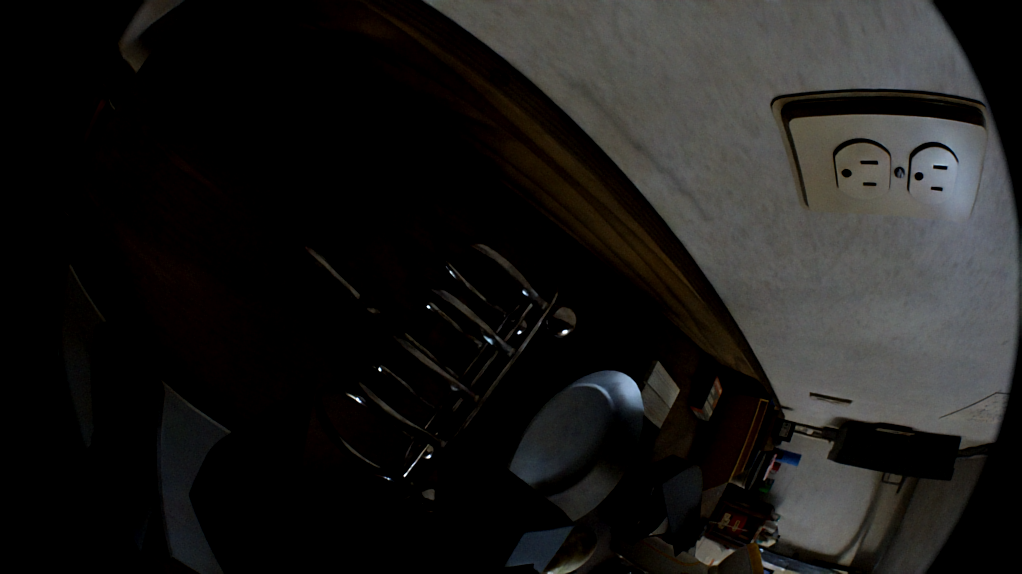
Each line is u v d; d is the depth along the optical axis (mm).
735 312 287
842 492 1375
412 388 172
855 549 854
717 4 59
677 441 398
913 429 292
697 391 406
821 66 54
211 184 96
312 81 123
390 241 166
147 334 69
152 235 70
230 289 110
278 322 129
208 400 97
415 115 158
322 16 85
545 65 121
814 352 269
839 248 122
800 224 130
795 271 169
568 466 249
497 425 217
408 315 176
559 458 242
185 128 74
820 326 211
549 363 240
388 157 160
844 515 1209
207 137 87
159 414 62
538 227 225
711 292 251
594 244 236
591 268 258
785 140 92
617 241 213
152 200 67
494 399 214
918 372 142
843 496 1341
